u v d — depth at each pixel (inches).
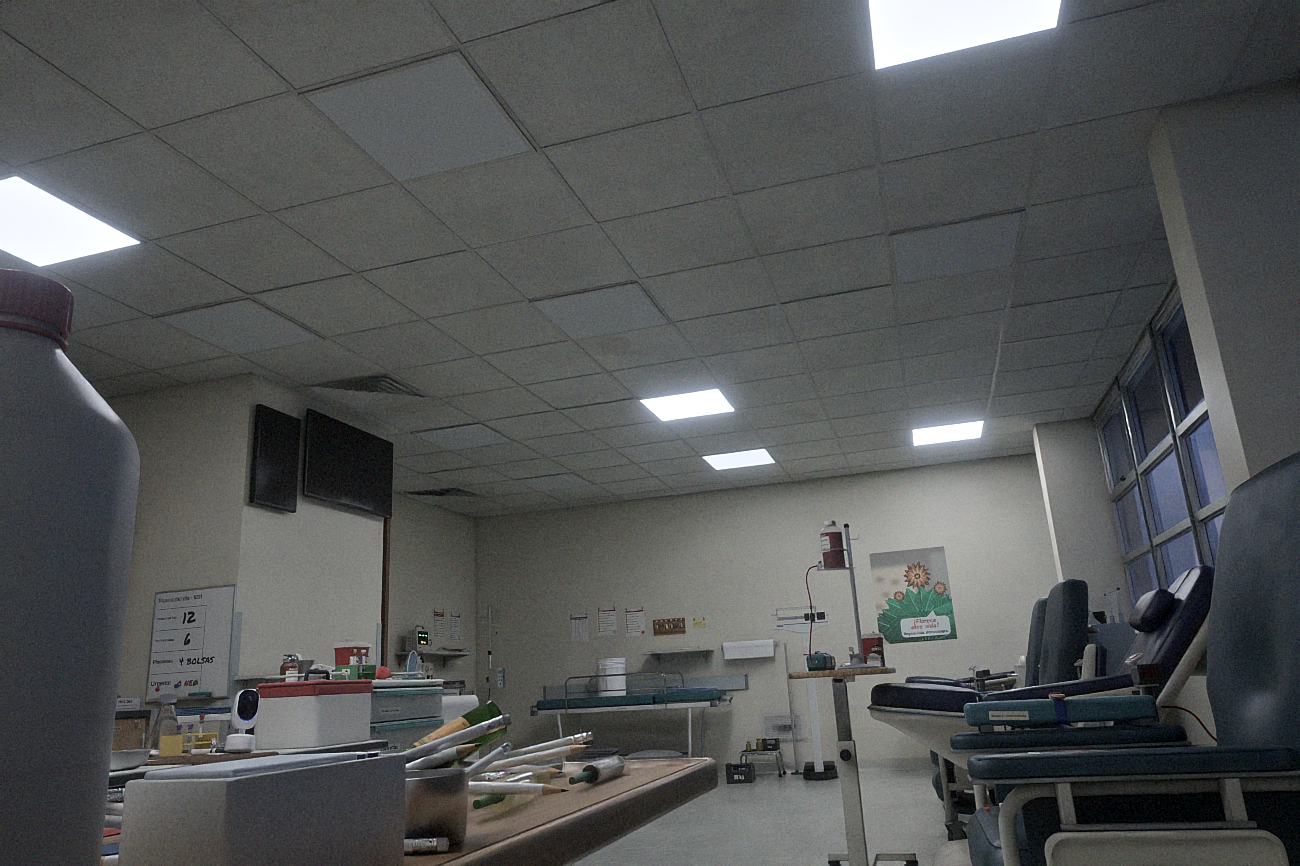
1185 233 127.35
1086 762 68.05
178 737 104.12
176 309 177.54
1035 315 205.70
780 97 123.36
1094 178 148.73
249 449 208.59
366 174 135.83
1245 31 115.54
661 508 378.58
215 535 204.40
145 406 220.20
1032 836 70.61
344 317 185.64
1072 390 264.39
